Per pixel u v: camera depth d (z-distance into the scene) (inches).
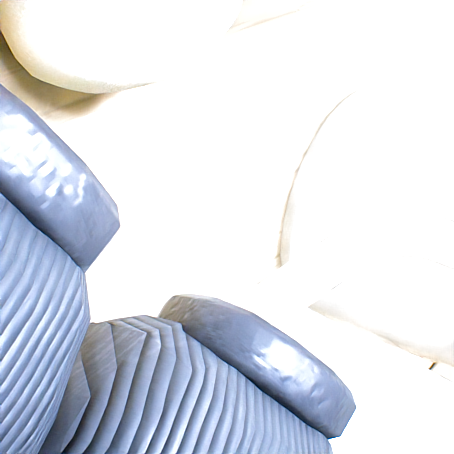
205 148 10.86
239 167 11.62
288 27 11.51
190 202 10.97
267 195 12.44
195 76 10.24
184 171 10.66
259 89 11.42
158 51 7.33
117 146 9.52
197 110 10.48
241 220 12.08
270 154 12.16
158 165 10.21
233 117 11.14
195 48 7.67
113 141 9.44
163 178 10.36
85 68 7.29
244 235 12.27
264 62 11.32
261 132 11.79
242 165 11.67
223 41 10.46
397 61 14.53
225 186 11.49
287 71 11.84
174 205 10.71
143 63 7.37
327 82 12.82
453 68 16.66
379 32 13.67
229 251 12.08
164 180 10.39
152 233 10.53
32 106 8.33
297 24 11.67
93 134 9.15
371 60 13.75
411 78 15.20
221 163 11.25
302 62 12.08
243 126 11.39
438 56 15.88
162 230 10.67
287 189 12.85
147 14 6.97
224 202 11.59
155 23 7.04
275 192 12.60
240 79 11.00
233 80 10.88
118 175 9.69
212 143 10.95
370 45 13.56
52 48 7.19
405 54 14.70
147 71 7.53
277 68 11.61
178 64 7.72
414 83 15.37
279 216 12.91
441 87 16.45
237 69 10.88
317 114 12.88
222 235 11.81
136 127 9.68
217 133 10.97
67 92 8.65
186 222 11.03
